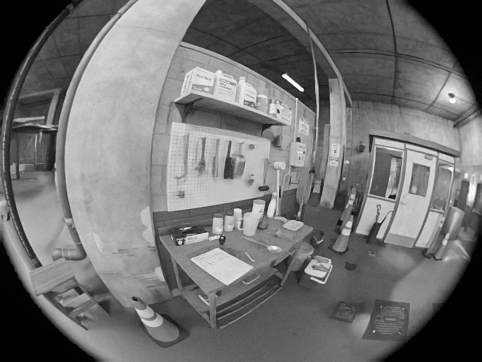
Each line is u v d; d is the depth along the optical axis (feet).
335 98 13.597
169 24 1.891
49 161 11.607
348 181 21.719
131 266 2.498
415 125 11.244
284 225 4.272
